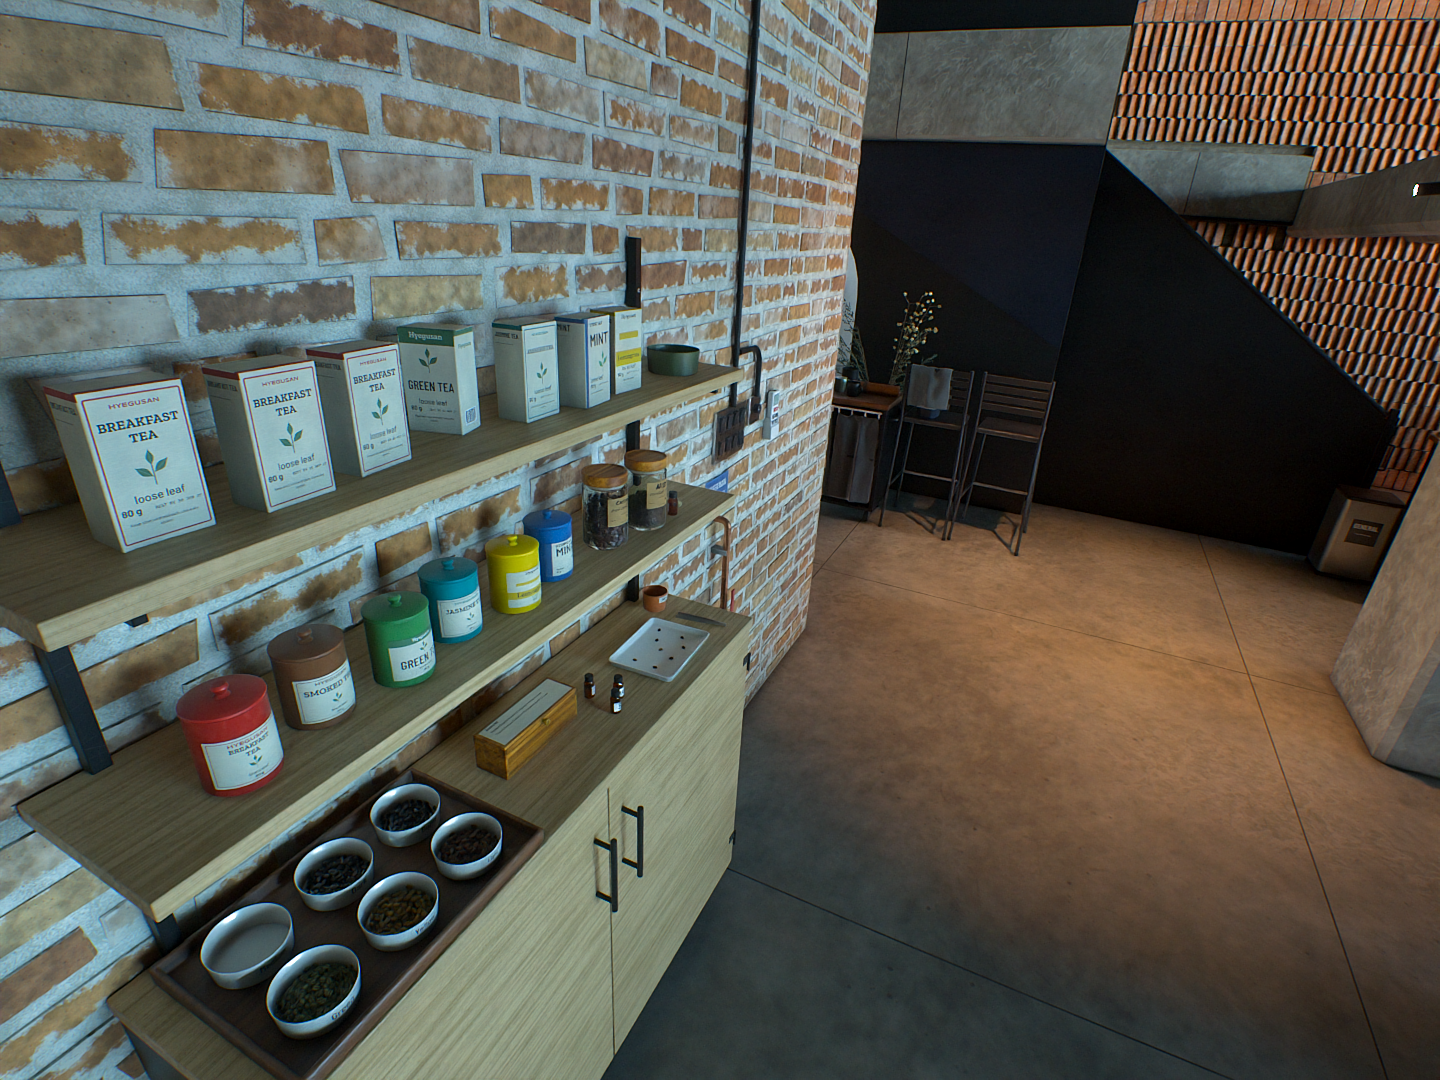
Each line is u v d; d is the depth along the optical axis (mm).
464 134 1004
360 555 1003
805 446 2776
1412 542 2820
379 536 1032
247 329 795
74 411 539
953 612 3640
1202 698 3055
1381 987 1855
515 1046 1115
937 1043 1682
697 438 1903
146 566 568
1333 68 5321
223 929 867
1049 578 4070
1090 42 3800
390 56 873
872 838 2254
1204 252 4281
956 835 2283
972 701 2951
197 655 825
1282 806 2472
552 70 1132
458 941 908
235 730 690
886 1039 1686
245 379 628
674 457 1803
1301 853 2277
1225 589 4066
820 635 3364
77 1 597
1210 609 3826
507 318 1166
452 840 1027
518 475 1282
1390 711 2689
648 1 1309
